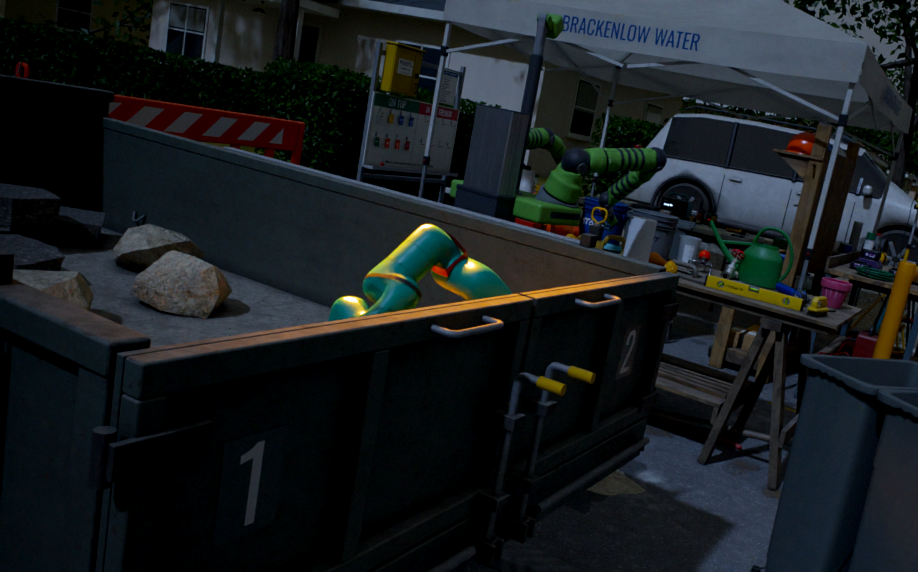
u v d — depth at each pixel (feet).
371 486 4.160
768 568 7.799
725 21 17.964
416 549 4.529
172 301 7.585
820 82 25.162
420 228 5.516
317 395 3.621
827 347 19.361
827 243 20.169
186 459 2.927
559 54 25.424
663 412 13.283
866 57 16.078
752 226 35.169
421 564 4.617
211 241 9.725
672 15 18.503
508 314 4.759
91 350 2.764
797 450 7.550
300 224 9.090
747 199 35.176
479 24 19.574
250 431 3.320
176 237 8.946
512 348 4.954
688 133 36.373
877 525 6.717
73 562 2.935
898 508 6.545
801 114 26.364
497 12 19.353
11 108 9.524
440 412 4.556
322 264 8.995
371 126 23.583
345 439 3.875
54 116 9.971
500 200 10.554
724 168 35.557
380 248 8.627
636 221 12.434
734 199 35.398
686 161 36.220
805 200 17.316
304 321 8.284
